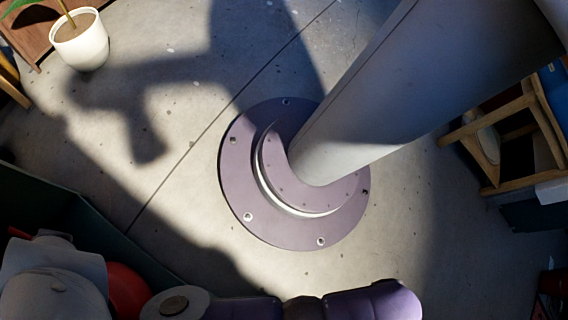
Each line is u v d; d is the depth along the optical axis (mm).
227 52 857
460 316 797
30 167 633
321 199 636
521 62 112
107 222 584
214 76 822
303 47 930
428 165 920
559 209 612
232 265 696
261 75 856
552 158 577
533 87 427
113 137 713
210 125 778
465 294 825
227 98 810
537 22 73
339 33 1000
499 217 981
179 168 730
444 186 916
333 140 414
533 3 65
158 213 691
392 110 271
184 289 53
